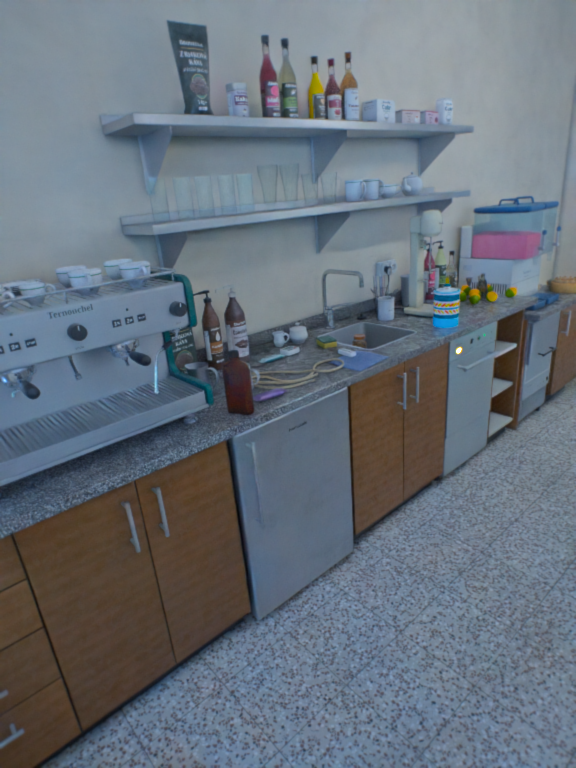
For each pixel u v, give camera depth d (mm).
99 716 1488
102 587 1393
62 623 1336
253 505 1702
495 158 3343
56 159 1597
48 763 1483
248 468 1646
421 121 2545
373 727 1507
